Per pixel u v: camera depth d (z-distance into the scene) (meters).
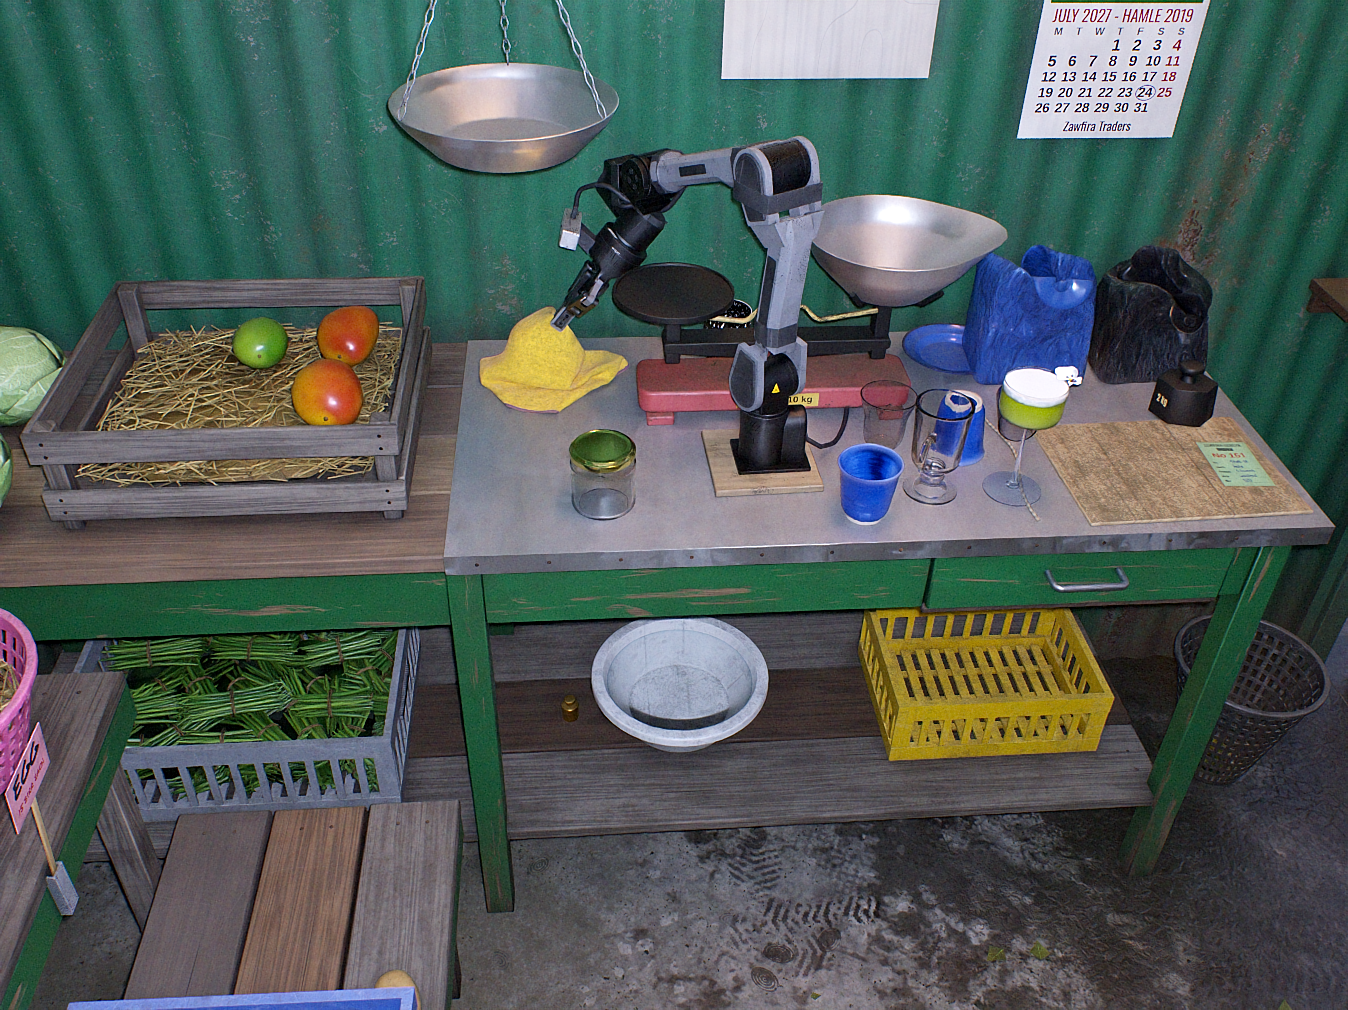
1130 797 1.968
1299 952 1.972
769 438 1.600
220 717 1.939
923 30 1.688
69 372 1.543
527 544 1.511
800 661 2.202
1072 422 1.764
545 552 1.499
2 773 1.305
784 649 2.226
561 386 1.775
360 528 1.530
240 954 1.500
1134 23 1.705
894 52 1.703
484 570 1.505
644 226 1.680
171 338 1.786
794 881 2.059
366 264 1.845
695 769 1.994
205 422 1.566
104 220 1.766
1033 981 1.920
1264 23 1.725
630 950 1.948
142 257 1.806
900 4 1.664
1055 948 1.968
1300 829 2.171
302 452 1.463
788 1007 1.875
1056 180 1.853
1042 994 1.902
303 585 1.544
